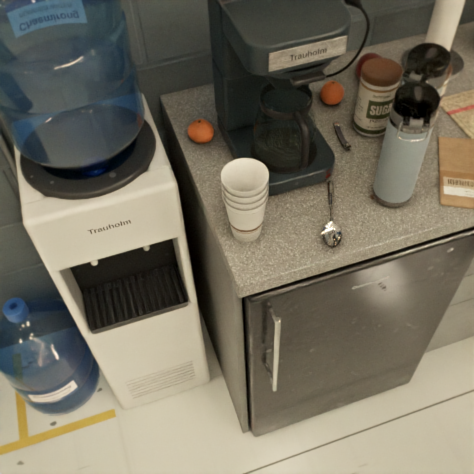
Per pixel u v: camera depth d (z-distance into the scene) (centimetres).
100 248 115.9
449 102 131.3
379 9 140.5
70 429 178.3
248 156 117.0
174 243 137.2
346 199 113.8
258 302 107.9
